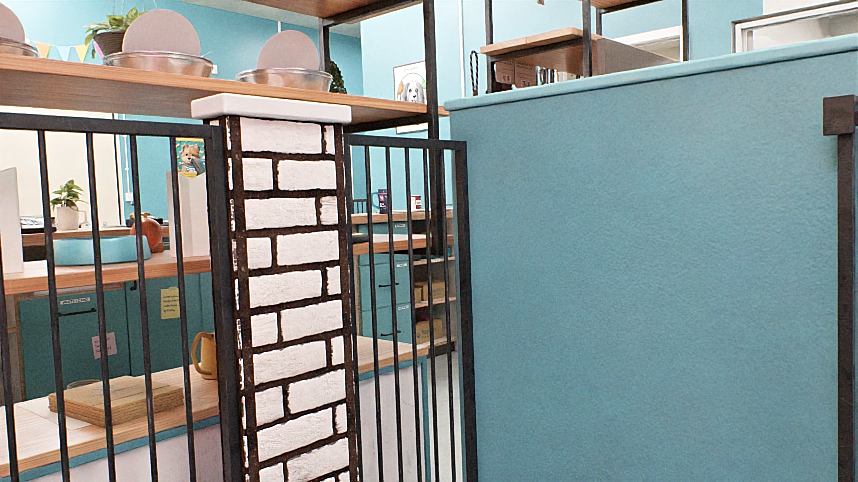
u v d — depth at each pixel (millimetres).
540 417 1811
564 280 1733
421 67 6135
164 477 1416
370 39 6551
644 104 1561
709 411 1512
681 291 1535
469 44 5771
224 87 1498
